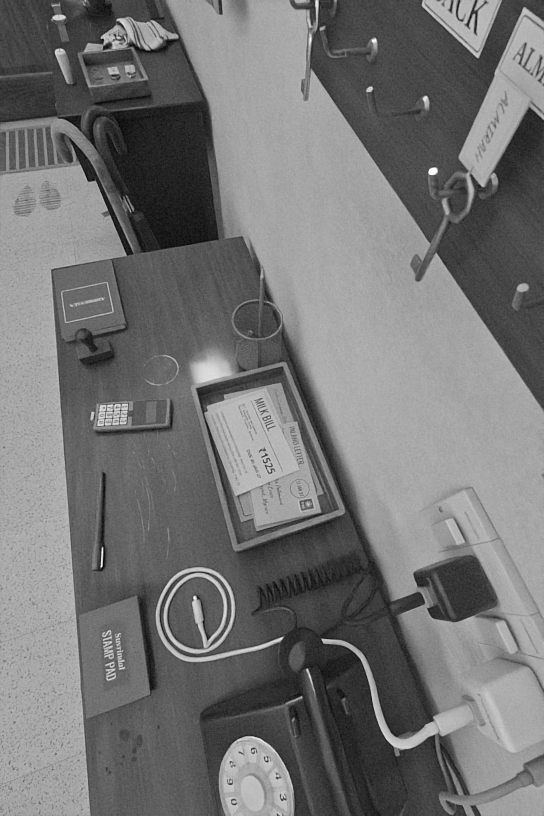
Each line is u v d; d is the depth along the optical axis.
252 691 0.447
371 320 0.361
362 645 0.479
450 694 0.411
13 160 2.037
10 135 2.133
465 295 0.210
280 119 0.456
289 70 0.394
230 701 0.436
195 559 0.514
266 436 0.583
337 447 0.584
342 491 0.622
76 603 0.484
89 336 0.595
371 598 0.501
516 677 0.243
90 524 0.527
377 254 0.319
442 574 0.268
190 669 0.459
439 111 0.193
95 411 0.590
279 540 0.531
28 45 1.953
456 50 0.174
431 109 0.198
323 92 0.336
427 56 0.191
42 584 1.154
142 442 0.585
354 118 0.271
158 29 0.962
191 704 0.444
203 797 0.409
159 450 0.580
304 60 0.356
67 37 0.932
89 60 0.860
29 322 1.581
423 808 0.414
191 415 0.609
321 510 0.541
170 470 0.567
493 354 0.221
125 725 0.433
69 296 0.686
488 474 0.254
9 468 1.306
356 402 0.456
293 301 0.610
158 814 0.401
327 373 0.536
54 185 1.972
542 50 0.138
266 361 0.624
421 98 0.200
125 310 0.696
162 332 0.678
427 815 0.412
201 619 0.475
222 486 0.526
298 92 0.387
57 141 0.753
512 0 0.144
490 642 0.280
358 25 0.238
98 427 0.577
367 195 0.310
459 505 0.282
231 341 0.677
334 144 0.342
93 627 0.458
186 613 0.485
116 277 0.730
